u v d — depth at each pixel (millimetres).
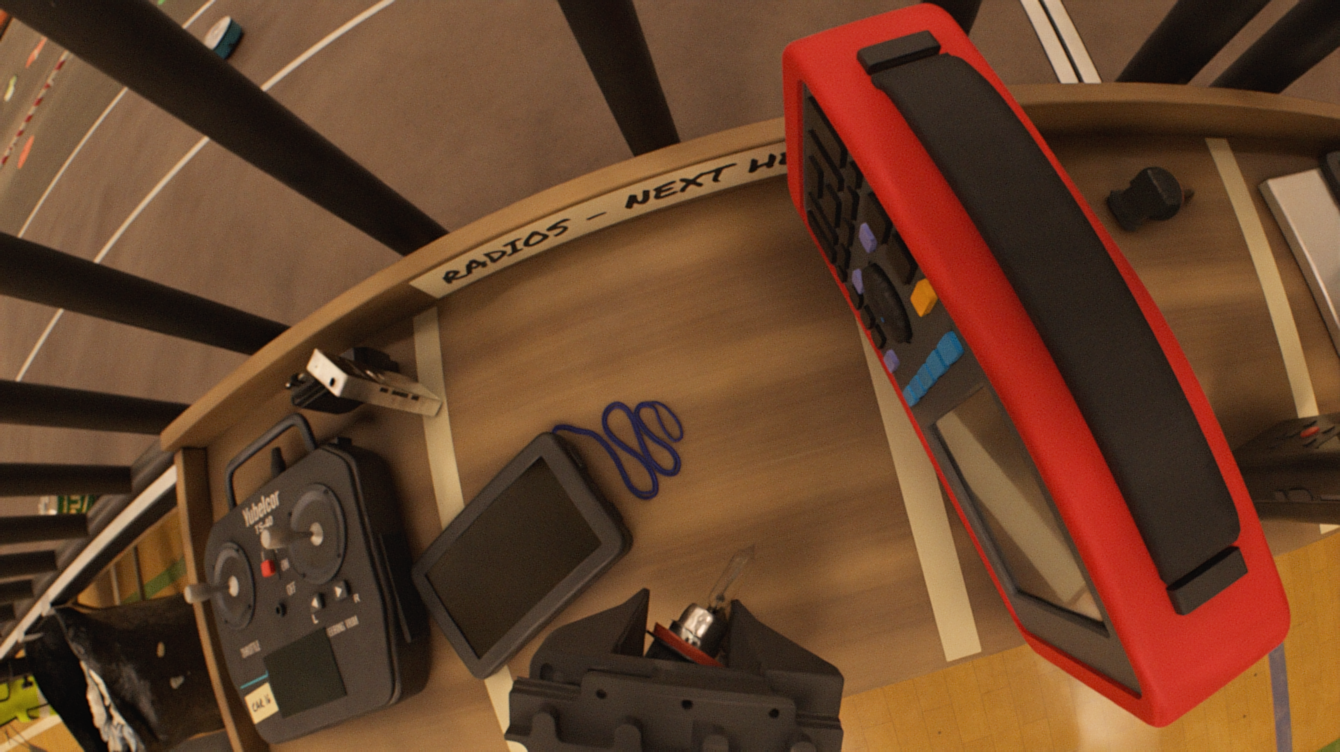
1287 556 1424
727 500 324
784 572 330
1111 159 341
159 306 153
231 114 98
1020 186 167
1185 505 176
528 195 442
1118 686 221
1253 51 313
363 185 206
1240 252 354
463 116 423
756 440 325
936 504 337
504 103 429
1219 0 236
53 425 119
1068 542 203
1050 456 182
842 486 331
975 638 343
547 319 306
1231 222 353
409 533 300
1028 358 181
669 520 321
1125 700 218
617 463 315
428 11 398
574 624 170
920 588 339
